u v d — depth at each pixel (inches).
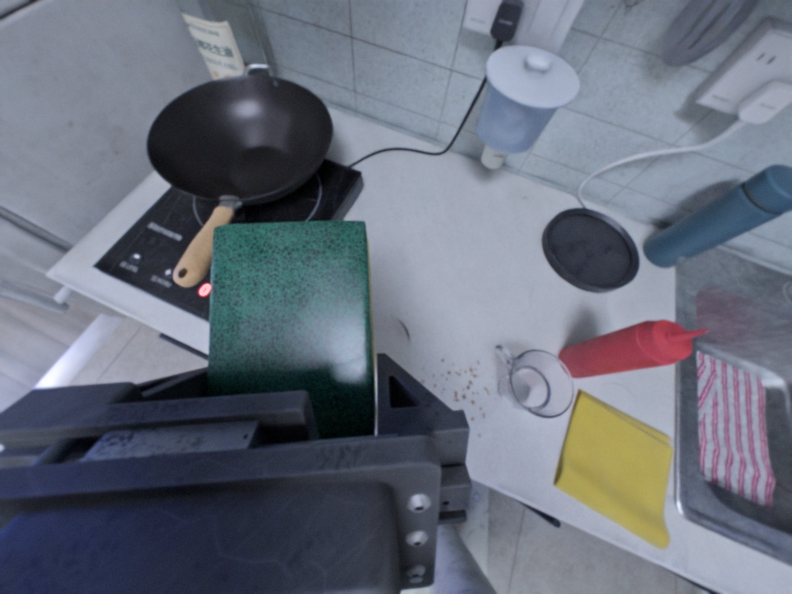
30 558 2.02
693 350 19.04
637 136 18.81
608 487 15.02
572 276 19.73
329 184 20.25
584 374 16.48
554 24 14.77
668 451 16.12
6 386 44.19
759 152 16.94
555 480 15.42
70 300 42.34
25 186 16.85
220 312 4.74
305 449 2.56
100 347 47.52
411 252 20.57
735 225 16.65
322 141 19.27
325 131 18.99
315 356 4.71
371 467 2.40
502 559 40.26
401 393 4.71
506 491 15.14
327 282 4.89
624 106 17.71
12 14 14.09
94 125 18.77
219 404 3.05
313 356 4.71
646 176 20.72
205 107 19.25
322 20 20.36
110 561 2.00
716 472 22.55
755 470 22.57
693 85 15.65
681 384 17.99
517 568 39.97
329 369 4.69
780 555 14.70
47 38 15.39
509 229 22.03
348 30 20.26
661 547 14.07
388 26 19.08
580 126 19.67
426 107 22.90
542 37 15.42
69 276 18.04
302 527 2.15
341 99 25.35
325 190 20.02
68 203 19.08
